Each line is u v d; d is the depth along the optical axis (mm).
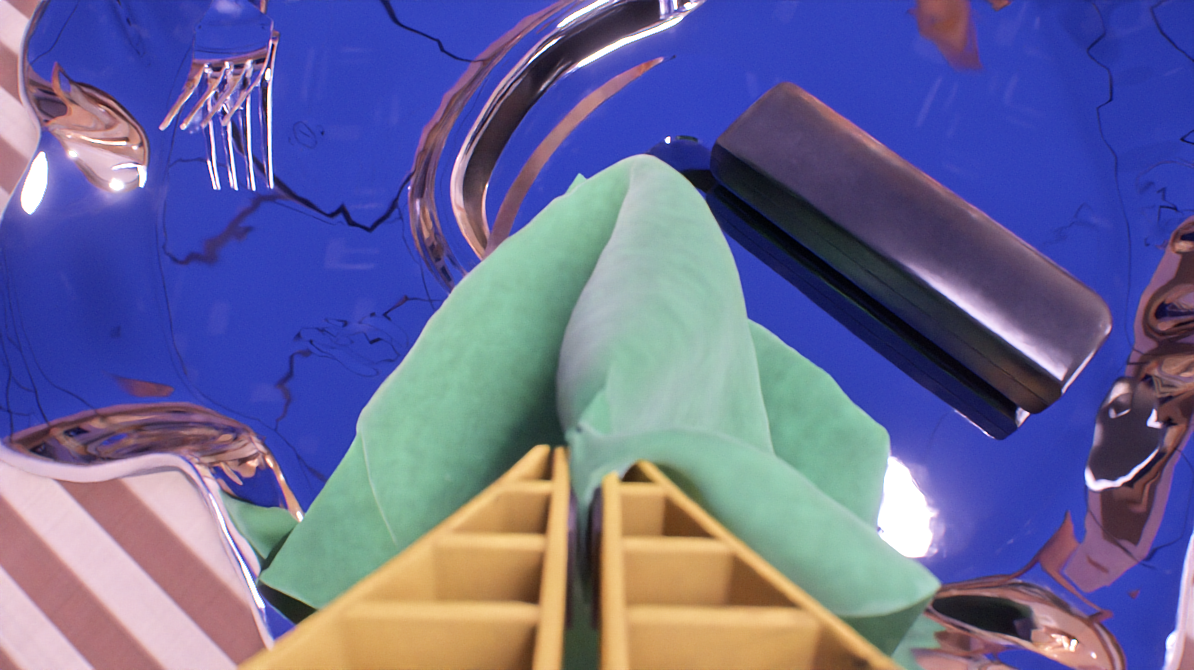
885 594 109
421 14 300
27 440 231
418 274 260
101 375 246
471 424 219
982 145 271
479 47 293
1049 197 262
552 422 220
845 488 209
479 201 268
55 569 237
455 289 234
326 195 273
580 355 127
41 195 256
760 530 107
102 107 279
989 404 239
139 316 257
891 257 231
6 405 236
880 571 109
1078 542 218
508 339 223
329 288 261
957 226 233
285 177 277
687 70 269
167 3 298
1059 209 261
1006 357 223
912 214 234
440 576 87
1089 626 203
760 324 251
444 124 279
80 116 271
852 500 208
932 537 226
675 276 163
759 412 201
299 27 300
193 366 253
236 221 271
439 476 215
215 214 273
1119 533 215
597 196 236
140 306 259
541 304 226
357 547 223
